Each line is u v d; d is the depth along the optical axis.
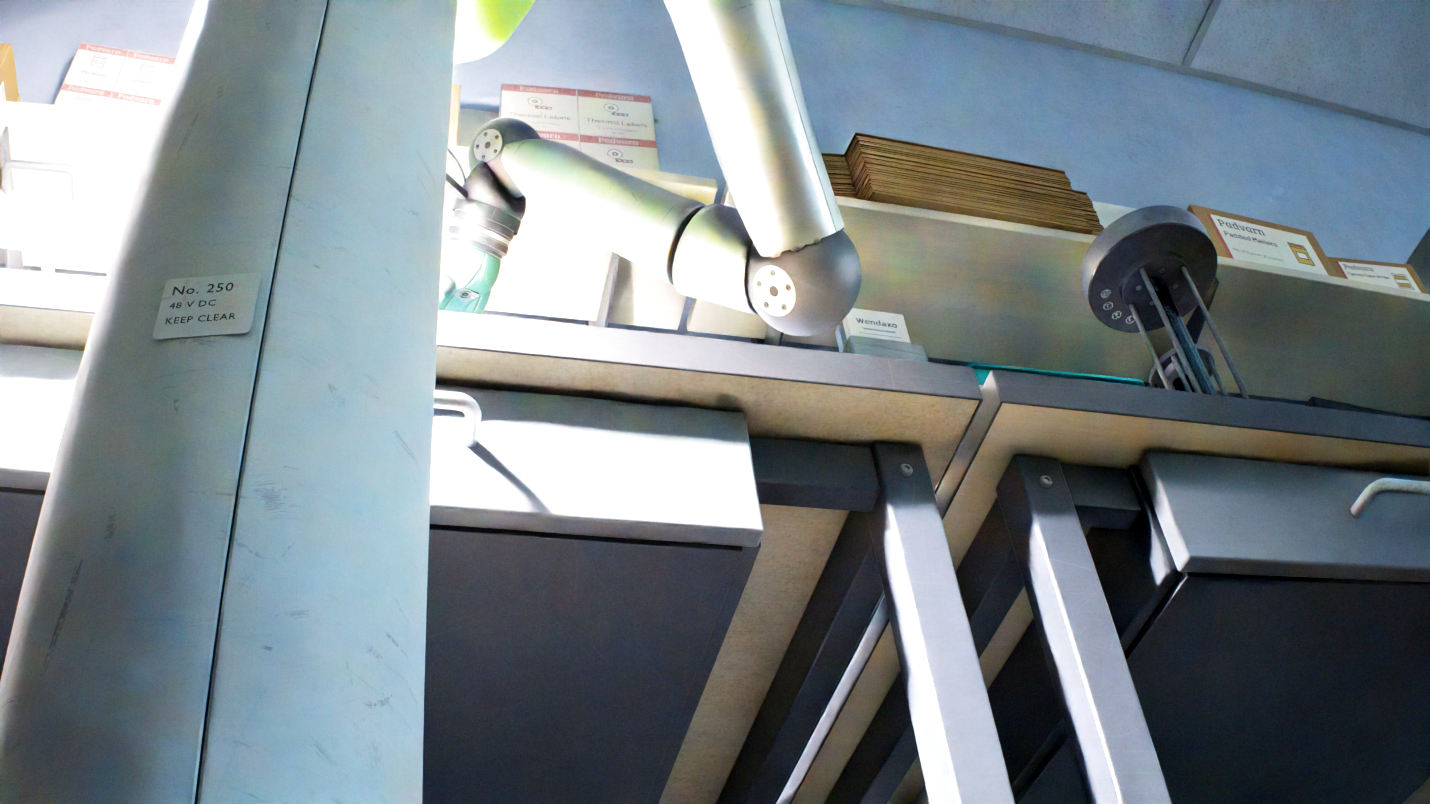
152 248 0.519
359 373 0.500
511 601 0.906
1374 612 1.062
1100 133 2.806
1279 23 3.052
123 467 0.437
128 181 1.709
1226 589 1.004
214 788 0.363
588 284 1.934
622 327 2.027
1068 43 3.035
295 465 0.452
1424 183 3.118
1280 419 1.061
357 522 0.458
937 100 2.718
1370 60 3.149
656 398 0.945
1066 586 0.947
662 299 1.970
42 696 0.382
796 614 1.143
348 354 0.501
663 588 0.915
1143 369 2.194
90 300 0.834
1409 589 1.046
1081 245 1.989
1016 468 1.021
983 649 1.119
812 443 0.989
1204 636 1.047
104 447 0.447
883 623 1.173
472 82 2.364
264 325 0.485
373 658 0.433
